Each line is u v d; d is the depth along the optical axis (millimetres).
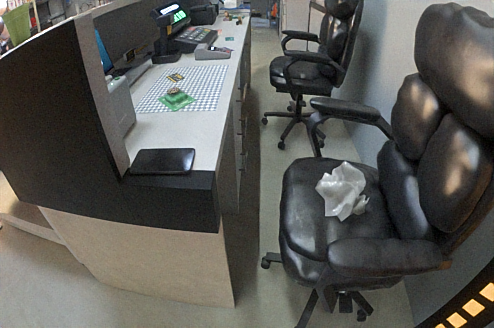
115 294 962
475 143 335
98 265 850
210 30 1279
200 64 946
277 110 2205
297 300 977
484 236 473
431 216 452
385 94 1259
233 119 994
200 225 504
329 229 648
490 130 281
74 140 383
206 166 483
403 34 982
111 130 416
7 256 962
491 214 452
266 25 5357
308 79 1510
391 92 1184
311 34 1734
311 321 899
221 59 982
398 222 598
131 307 927
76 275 998
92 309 881
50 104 334
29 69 287
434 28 431
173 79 831
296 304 964
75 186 466
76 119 354
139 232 637
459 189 364
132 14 1224
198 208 470
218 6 1988
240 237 1239
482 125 301
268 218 1326
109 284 979
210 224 499
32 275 926
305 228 657
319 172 820
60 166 430
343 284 569
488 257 437
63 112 345
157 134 573
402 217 581
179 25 1105
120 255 749
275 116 2125
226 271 731
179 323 898
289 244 651
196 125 597
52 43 266
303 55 1299
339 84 1466
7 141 394
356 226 642
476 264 490
